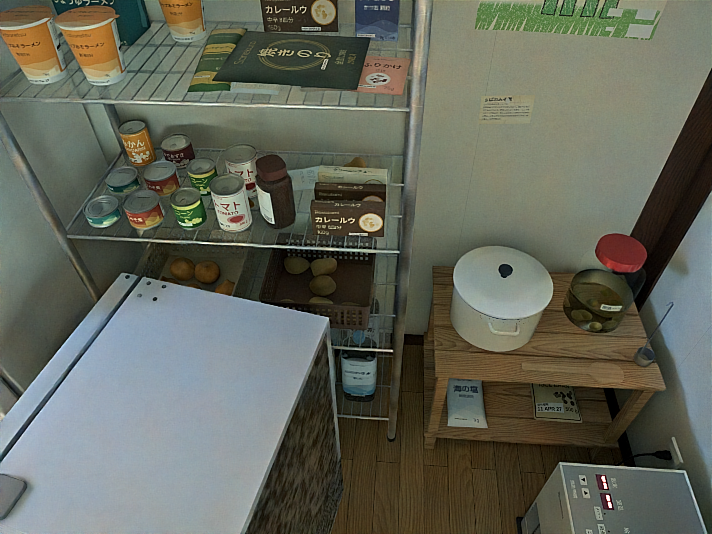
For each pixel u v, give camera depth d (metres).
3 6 1.031
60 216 1.250
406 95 1.248
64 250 1.162
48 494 0.752
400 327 1.260
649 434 1.501
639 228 1.469
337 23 1.056
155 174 1.206
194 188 1.136
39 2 1.134
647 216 1.436
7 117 1.060
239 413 0.839
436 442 1.696
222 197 1.063
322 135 1.348
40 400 0.860
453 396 1.643
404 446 1.688
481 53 1.160
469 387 1.662
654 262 1.509
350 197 1.122
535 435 1.581
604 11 1.072
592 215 1.461
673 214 1.417
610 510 1.131
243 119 1.333
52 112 1.199
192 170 1.187
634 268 1.267
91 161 1.366
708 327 1.249
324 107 0.862
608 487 1.165
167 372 0.895
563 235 1.523
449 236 1.564
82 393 0.868
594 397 1.667
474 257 1.400
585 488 1.163
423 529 1.510
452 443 1.693
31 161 1.139
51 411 0.845
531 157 1.342
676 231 1.398
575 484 1.172
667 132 1.258
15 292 1.110
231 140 1.382
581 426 1.599
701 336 1.275
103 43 0.870
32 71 0.907
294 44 0.962
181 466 0.779
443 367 1.357
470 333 1.375
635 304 1.613
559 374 1.337
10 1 1.048
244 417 0.834
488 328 1.321
